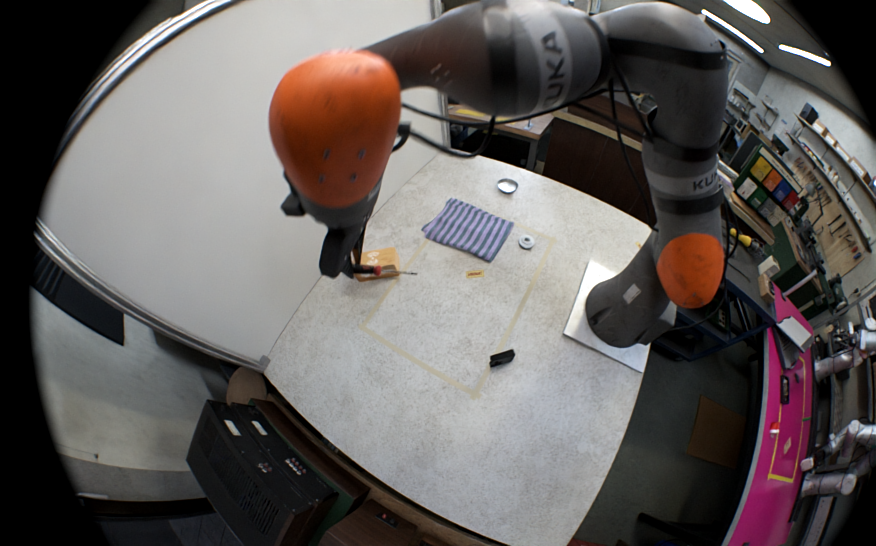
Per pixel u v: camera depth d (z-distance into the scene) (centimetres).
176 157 20.4
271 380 66.2
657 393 127.1
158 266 25.4
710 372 128.4
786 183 42.9
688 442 109.4
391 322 75.1
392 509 60.3
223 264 44.1
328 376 67.6
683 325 111.8
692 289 34.2
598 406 62.8
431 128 96.6
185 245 31.4
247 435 44.2
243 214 44.5
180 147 20.2
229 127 28.9
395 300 78.2
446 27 12.5
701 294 33.6
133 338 46.7
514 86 15.5
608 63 15.6
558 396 64.8
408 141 89.1
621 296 58.5
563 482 54.0
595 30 12.7
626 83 18.9
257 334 63.1
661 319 56.9
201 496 38.3
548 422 61.8
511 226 88.3
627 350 68.1
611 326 64.8
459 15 11.4
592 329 71.1
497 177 103.2
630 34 12.5
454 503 52.6
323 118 12.3
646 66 14.6
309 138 13.2
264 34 19.6
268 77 29.2
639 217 124.9
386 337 73.1
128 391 28.0
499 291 79.0
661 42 10.5
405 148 90.1
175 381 64.8
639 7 9.2
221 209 37.8
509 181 99.3
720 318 94.7
